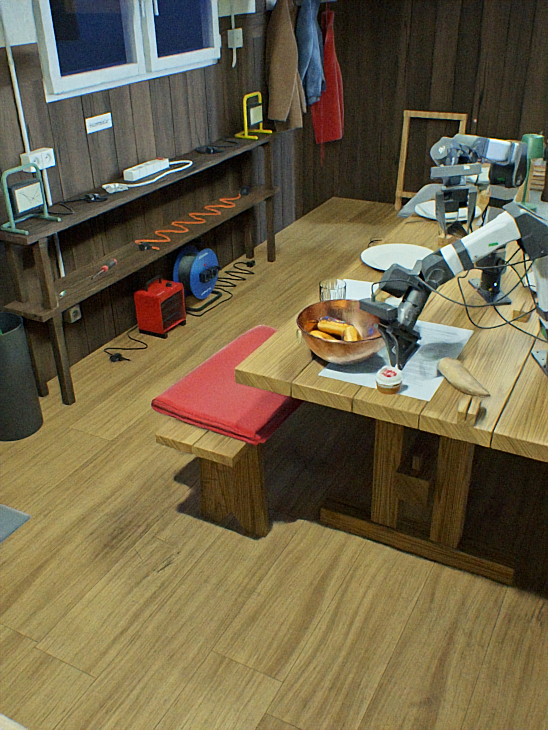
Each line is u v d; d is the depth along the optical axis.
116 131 3.460
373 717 1.857
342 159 5.745
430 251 2.584
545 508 2.537
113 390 3.320
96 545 2.435
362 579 2.270
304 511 2.557
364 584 2.252
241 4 4.166
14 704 1.917
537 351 1.935
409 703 1.889
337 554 2.368
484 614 2.137
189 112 3.944
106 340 3.725
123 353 3.634
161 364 3.524
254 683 1.953
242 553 2.384
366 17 5.181
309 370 1.900
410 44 5.119
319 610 2.166
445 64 5.067
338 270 4.527
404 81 5.252
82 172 3.317
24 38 2.872
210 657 2.030
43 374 3.250
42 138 3.064
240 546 2.412
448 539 2.278
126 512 2.578
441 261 1.685
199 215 4.045
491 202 2.154
